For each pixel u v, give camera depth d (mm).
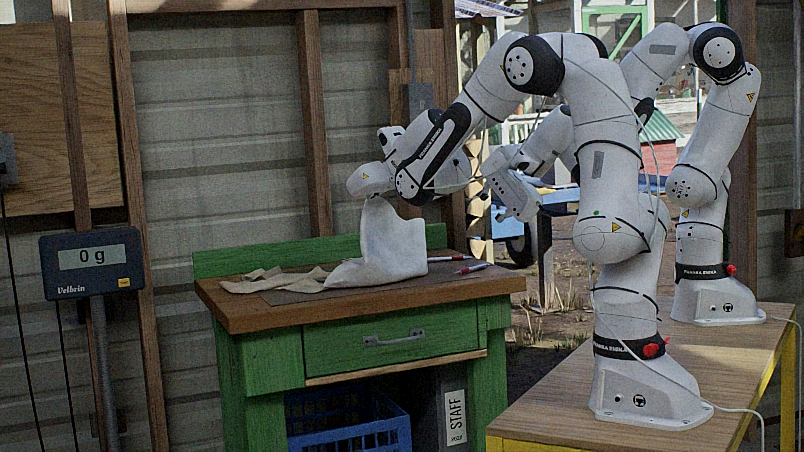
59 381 2357
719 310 2215
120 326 2397
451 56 2540
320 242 2437
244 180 2488
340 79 2533
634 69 2139
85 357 2374
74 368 2367
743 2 2889
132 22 2321
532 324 4783
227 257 2353
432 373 2261
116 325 2393
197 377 2487
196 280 2324
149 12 2243
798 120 2974
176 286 2442
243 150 2459
